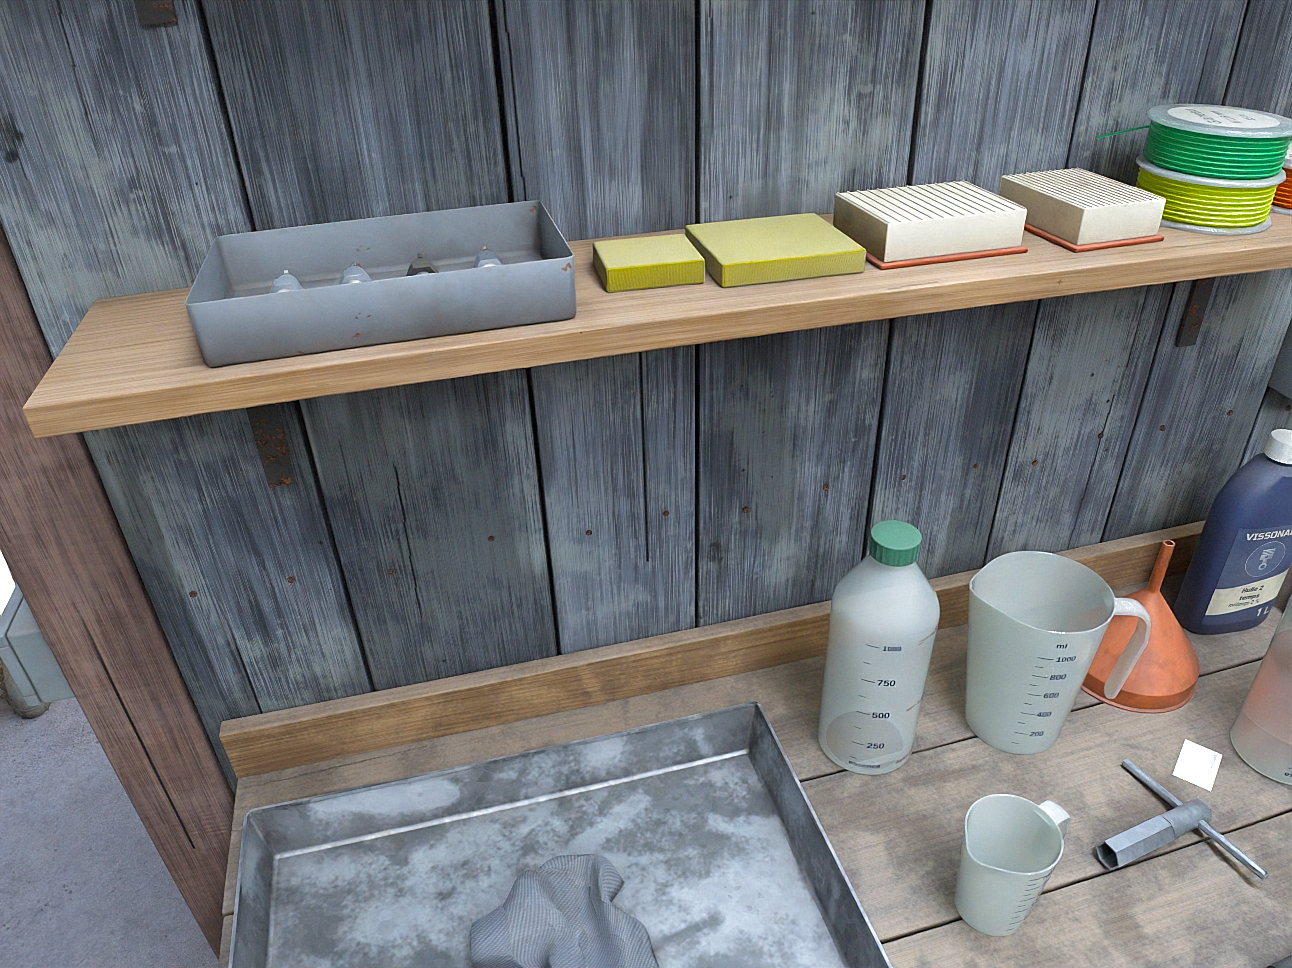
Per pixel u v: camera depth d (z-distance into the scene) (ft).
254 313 1.648
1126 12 2.315
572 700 2.981
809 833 2.448
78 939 5.228
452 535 2.617
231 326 1.650
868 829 2.584
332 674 2.767
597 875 2.375
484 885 2.456
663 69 2.099
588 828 2.605
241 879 2.293
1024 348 2.803
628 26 2.030
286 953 2.295
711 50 2.109
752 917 2.357
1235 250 2.107
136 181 1.931
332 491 2.444
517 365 1.786
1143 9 2.322
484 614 2.796
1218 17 2.388
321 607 2.630
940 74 2.273
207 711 2.718
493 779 2.636
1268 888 2.362
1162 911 2.327
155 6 1.759
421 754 2.862
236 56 1.858
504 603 2.794
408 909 2.399
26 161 1.852
